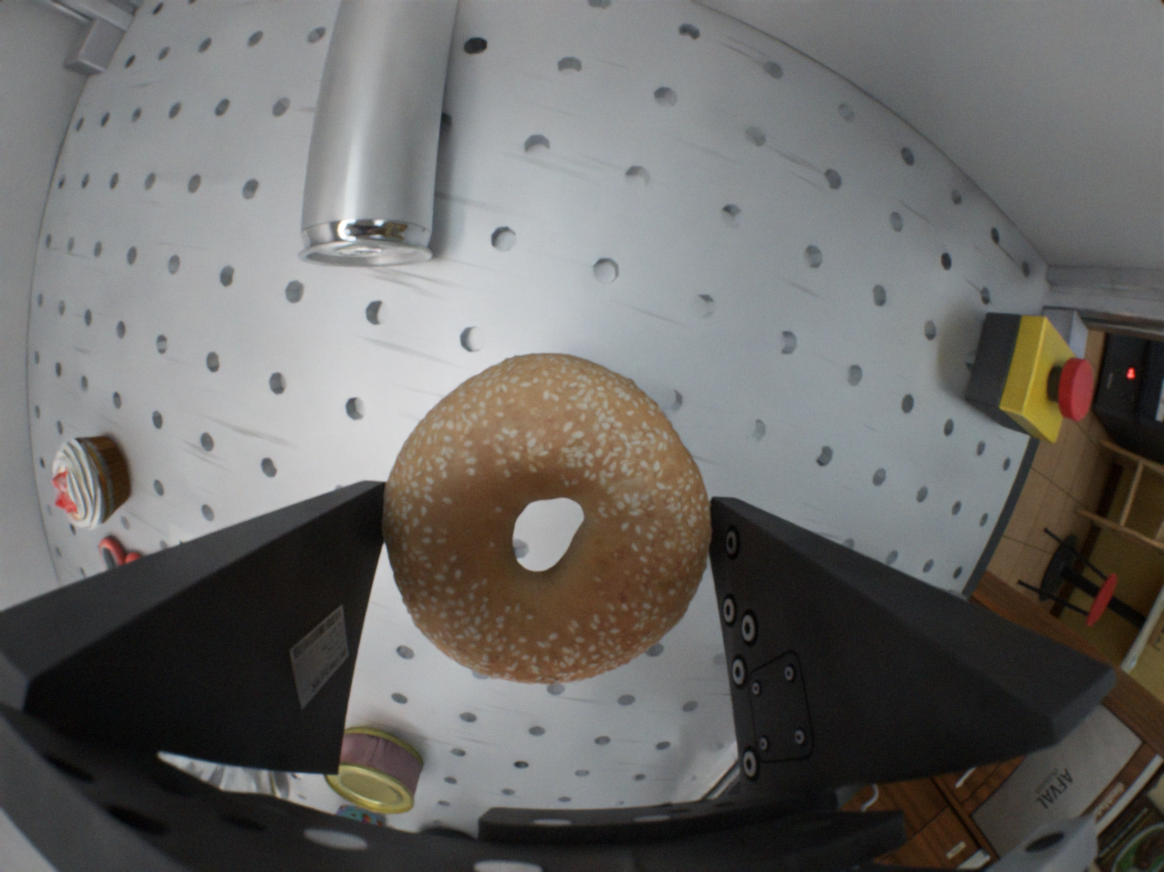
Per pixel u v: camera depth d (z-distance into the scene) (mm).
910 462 235
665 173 185
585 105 174
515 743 274
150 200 158
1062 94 73
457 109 170
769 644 72
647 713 272
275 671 51
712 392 215
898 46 122
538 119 174
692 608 249
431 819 307
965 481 244
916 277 204
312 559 67
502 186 183
